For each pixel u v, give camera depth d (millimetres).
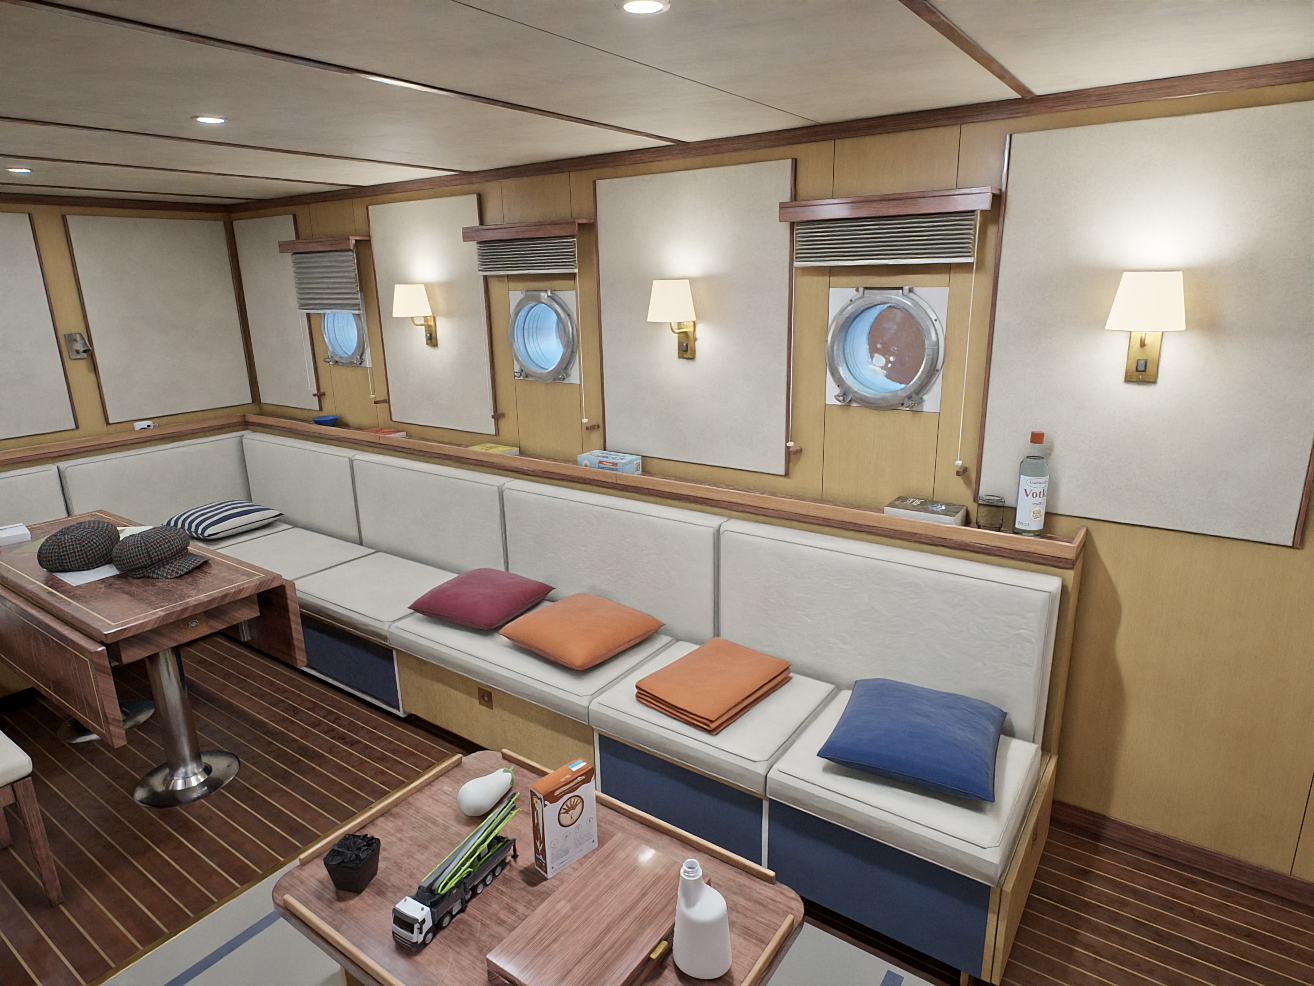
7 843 2364
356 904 1471
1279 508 1879
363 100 1866
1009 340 2140
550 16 1294
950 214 2078
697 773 2138
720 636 2602
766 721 2155
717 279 2617
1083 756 2292
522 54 1511
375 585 3177
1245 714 2029
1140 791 2222
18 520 3451
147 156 2605
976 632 2084
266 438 4075
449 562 3354
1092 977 1852
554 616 2560
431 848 1611
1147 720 2169
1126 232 1930
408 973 1322
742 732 2109
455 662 2642
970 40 1470
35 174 2958
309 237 3904
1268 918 2007
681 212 2638
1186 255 1871
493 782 1719
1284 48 1593
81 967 1942
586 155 2801
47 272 3657
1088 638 2209
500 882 1516
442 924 1404
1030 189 2028
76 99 1791
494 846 1535
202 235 4173
